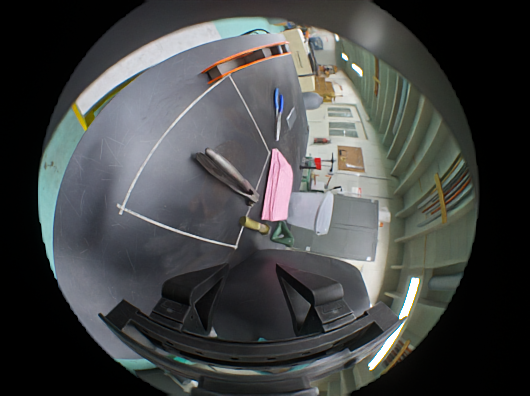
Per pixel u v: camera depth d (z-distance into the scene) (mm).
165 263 120
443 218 306
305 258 259
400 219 1276
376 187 1692
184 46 156
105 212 62
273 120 337
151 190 106
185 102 119
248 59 156
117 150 68
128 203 84
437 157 477
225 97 173
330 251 1271
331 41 3181
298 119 601
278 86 345
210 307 70
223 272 104
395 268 1010
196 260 164
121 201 77
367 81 1996
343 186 1971
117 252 69
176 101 109
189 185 149
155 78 76
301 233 1516
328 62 4533
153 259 106
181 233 142
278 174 350
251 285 177
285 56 382
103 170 58
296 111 558
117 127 62
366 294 133
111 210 68
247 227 261
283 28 2338
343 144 2327
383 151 1860
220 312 145
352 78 3160
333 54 3909
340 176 2070
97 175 53
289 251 304
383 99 1552
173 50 141
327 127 2819
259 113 268
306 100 934
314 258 259
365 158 1992
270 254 297
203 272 82
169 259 125
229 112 188
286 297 86
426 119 492
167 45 120
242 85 200
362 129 2383
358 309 101
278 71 333
